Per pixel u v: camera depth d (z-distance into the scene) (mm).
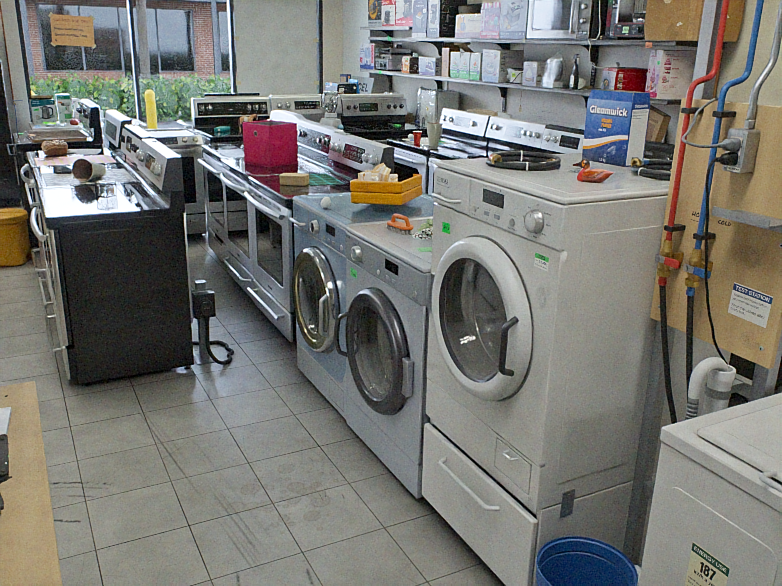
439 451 2739
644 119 2434
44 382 3903
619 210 2026
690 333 2027
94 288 3718
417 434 2858
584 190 2033
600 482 2341
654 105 5574
